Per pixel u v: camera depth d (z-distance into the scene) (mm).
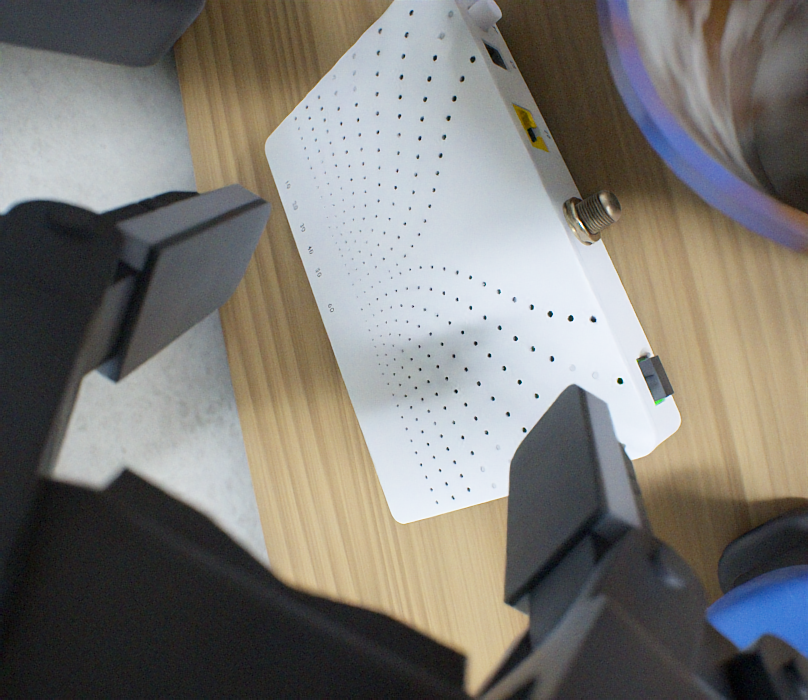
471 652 215
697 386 154
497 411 166
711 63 103
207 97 295
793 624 106
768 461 144
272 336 275
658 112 69
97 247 60
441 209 172
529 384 159
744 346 146
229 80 281
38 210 60
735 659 64
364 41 186
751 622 112
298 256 258
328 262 206
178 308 85
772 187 128
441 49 167
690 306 154
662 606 59
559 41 170
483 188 162
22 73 268
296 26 246
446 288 174
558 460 91
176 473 290
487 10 165
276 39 255
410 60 174
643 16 75
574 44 167
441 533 219
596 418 93
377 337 194
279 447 280
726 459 151
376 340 194
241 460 320
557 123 173
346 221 198
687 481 158
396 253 185
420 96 173
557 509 82
